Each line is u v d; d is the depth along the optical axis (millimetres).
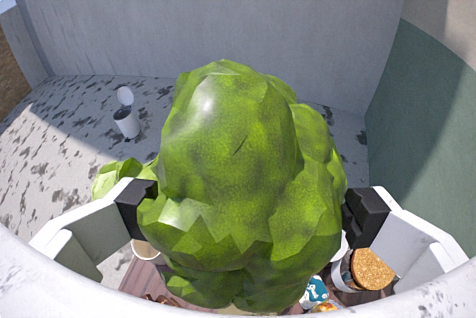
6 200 1323
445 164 541
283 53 1826
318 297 309
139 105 2274
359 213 54
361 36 1349
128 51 2499
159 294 362
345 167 1542
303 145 69
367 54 1447
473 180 350
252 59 2015
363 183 1426
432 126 682
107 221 50
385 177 1149
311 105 2105
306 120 73
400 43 1081
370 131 1669
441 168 566
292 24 1550
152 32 2118
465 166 408
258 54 1941
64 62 3317
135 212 54
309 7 1357
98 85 2878
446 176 520
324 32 1485
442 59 568
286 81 2070
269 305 63
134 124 1813
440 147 596
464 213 359
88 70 3223
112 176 122
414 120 877
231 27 1791
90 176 1579
